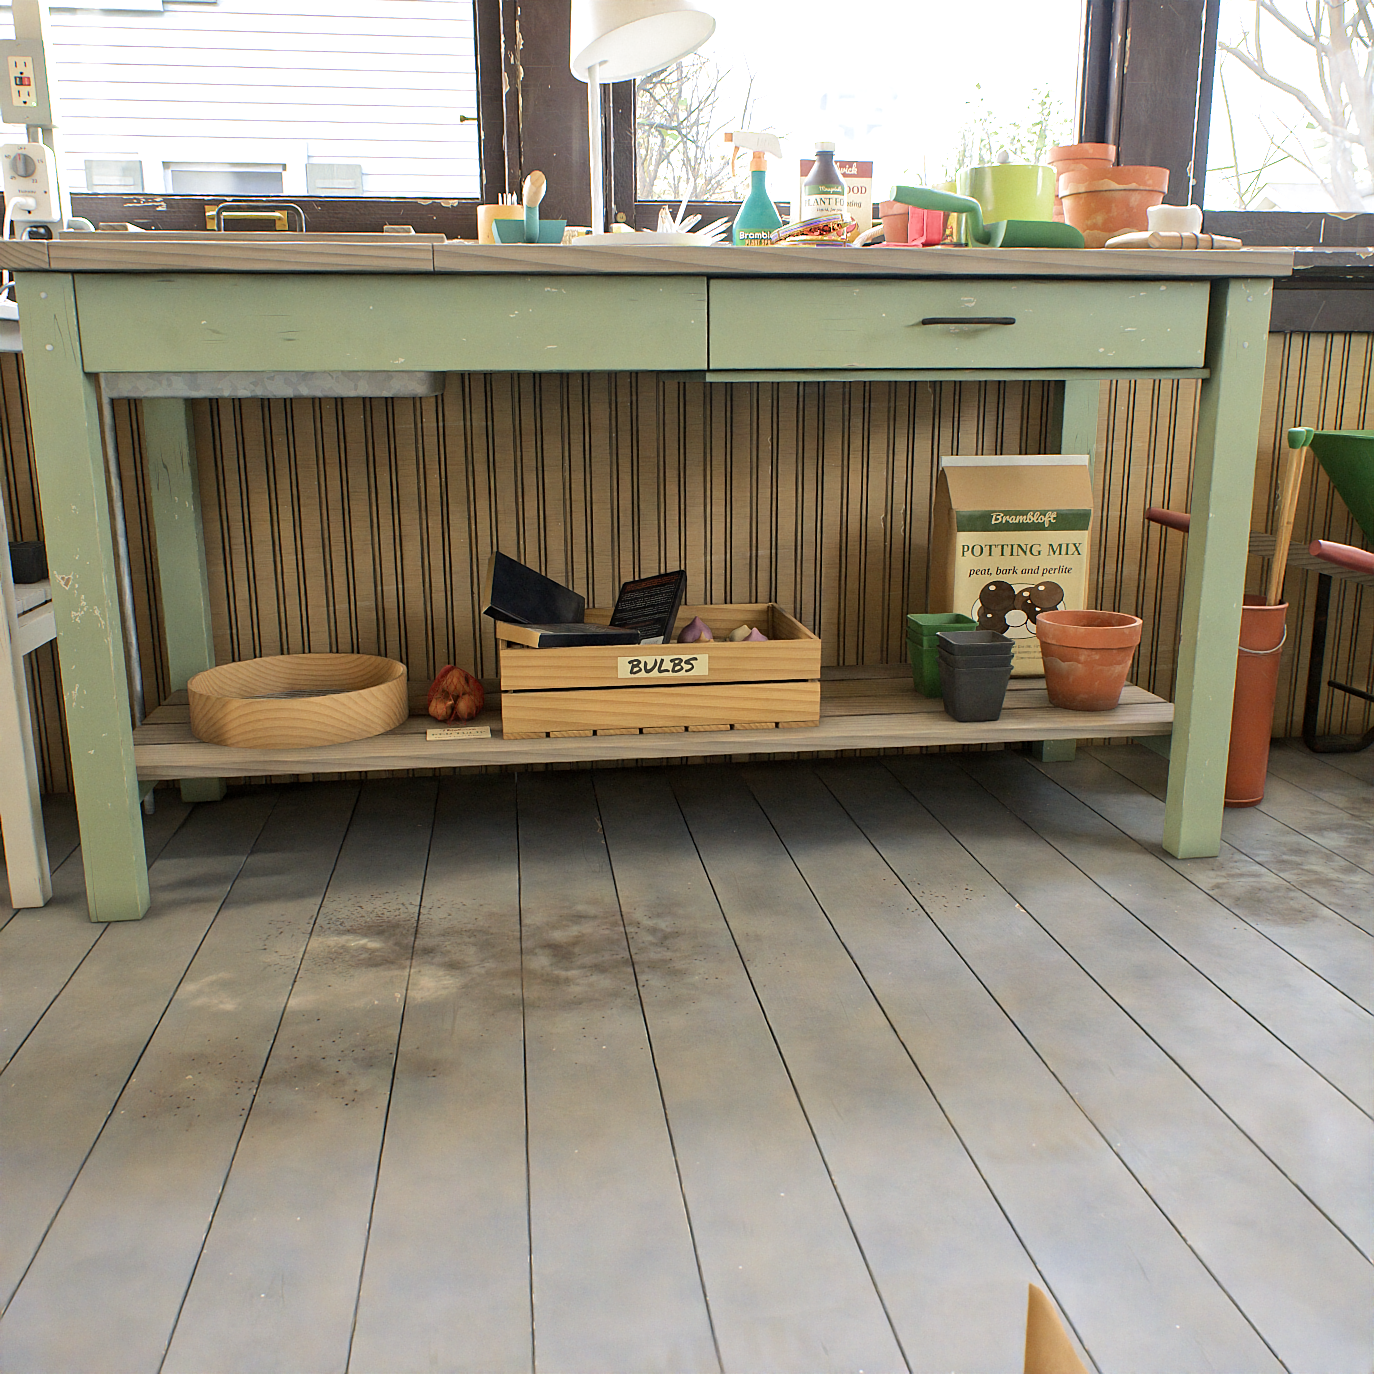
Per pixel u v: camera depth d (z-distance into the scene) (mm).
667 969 1561
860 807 2144
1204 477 1795
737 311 1643
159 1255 1056
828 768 2358
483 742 1814
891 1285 1016
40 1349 954
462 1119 1247
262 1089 1301
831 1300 1000
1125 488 2384
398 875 1861
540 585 2038
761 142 2050
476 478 2218
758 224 2066
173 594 2105
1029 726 1882
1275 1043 1381
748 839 1998
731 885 1818
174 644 2123
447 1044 1388
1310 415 2401
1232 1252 1052
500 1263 1044
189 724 1919
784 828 2046
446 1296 1007
